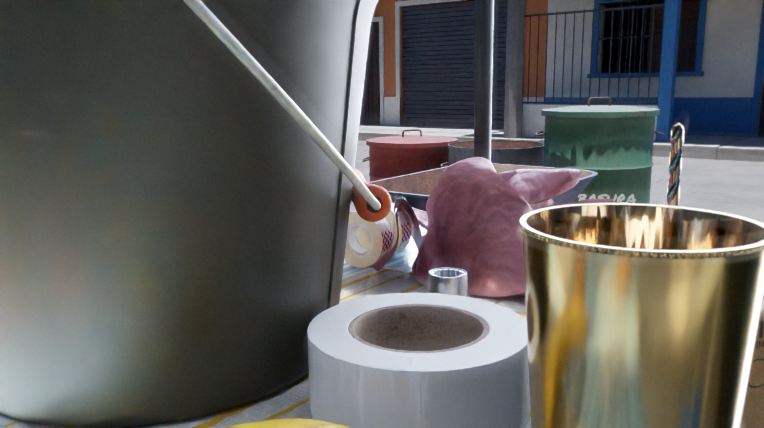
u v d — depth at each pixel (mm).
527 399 351
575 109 3080
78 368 337
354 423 327
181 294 334
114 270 322
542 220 269
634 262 207
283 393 390
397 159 3687
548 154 3202
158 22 294
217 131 319
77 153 303
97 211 312
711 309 209
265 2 315
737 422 230
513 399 334
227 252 339
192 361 347
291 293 374
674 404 216
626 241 281
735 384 222
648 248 278
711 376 215
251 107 325
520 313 517
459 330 394
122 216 315
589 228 281
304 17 333
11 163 306
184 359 345
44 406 348
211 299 342
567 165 3095
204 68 308
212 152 320
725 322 212
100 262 320
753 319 220
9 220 316
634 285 209
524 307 530
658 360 212
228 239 337
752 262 211
